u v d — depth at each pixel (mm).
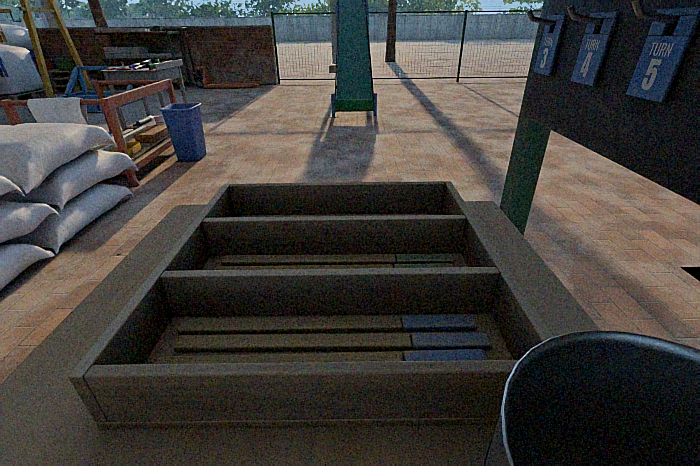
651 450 134
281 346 270
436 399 215
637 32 338
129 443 220
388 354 262
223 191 433
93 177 2463
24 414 237
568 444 150
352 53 6020
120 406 216
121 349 238
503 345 276
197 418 223
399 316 296
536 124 574
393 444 218
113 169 2698
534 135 582
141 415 221
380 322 290
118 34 8171
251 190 451
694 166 283
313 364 209
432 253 389
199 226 361
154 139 3616
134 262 392
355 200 459
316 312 304
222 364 209
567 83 448
